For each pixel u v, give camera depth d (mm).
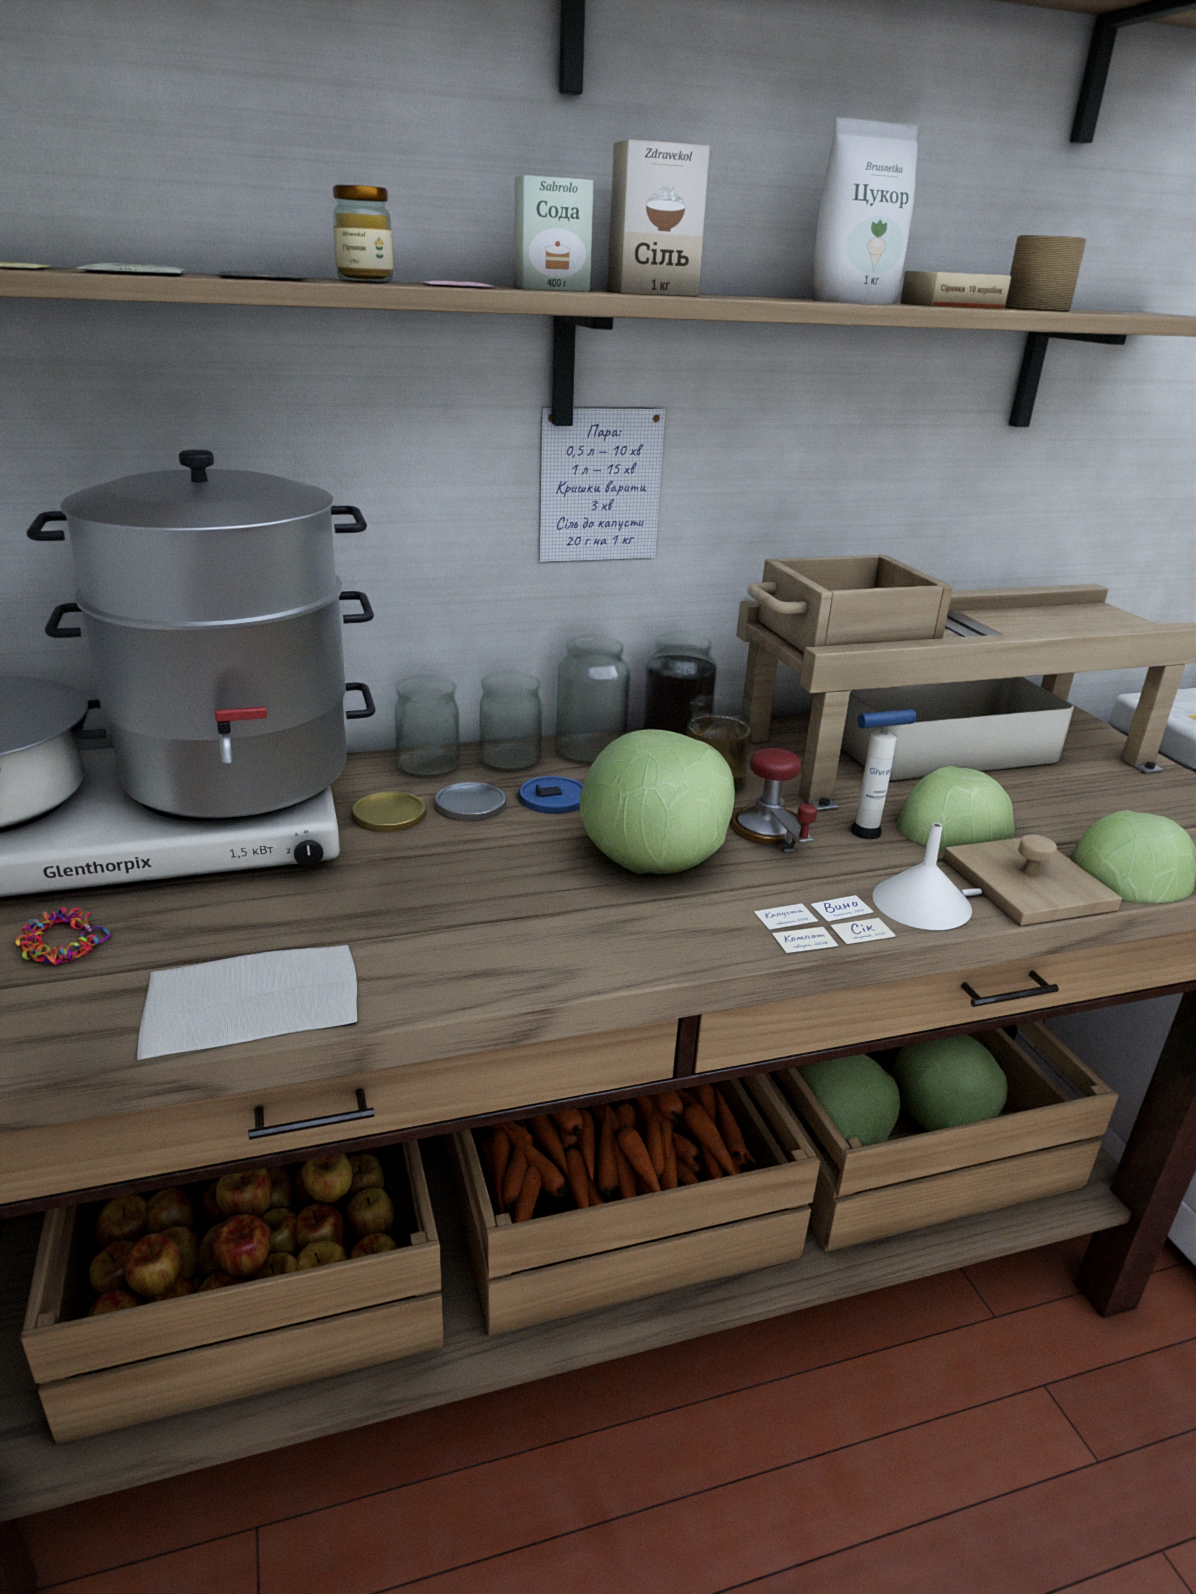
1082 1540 1400
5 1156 950
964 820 1288
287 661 1089
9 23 1032
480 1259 1380
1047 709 1569
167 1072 902
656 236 1177
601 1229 1347
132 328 1179
